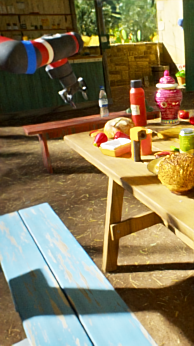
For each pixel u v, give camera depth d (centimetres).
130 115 368.1
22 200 286.2
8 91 569.2
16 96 578.0
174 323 159.0
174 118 198.3
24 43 113.1
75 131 353.1
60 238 146.9
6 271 127.3
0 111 570.1
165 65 936.4
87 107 650.9
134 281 187.2
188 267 196.5
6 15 714.0
